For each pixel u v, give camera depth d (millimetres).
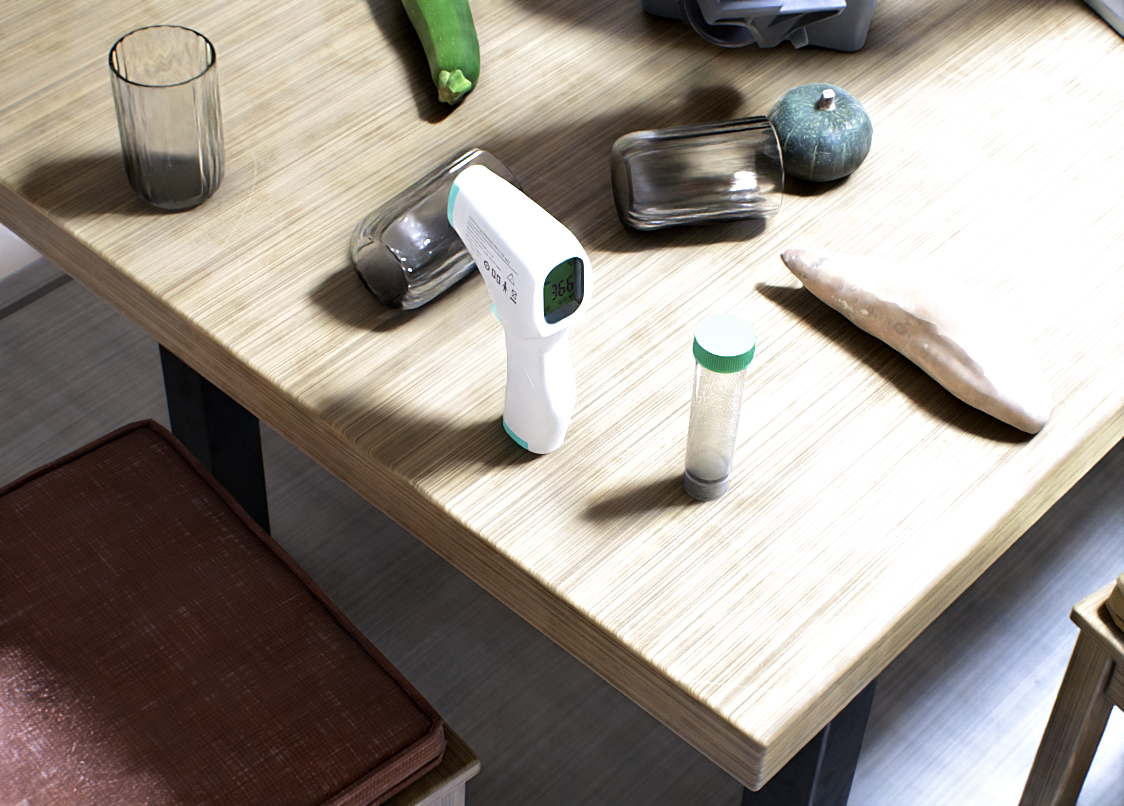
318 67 1418
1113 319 1284
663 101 1413
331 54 1429
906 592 1120
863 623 1103
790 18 1261
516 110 1397
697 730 1080
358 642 1430
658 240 1311
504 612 2063
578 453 1178
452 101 1369
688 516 1149
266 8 1463
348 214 1312
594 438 1187
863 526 1151
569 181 1348
